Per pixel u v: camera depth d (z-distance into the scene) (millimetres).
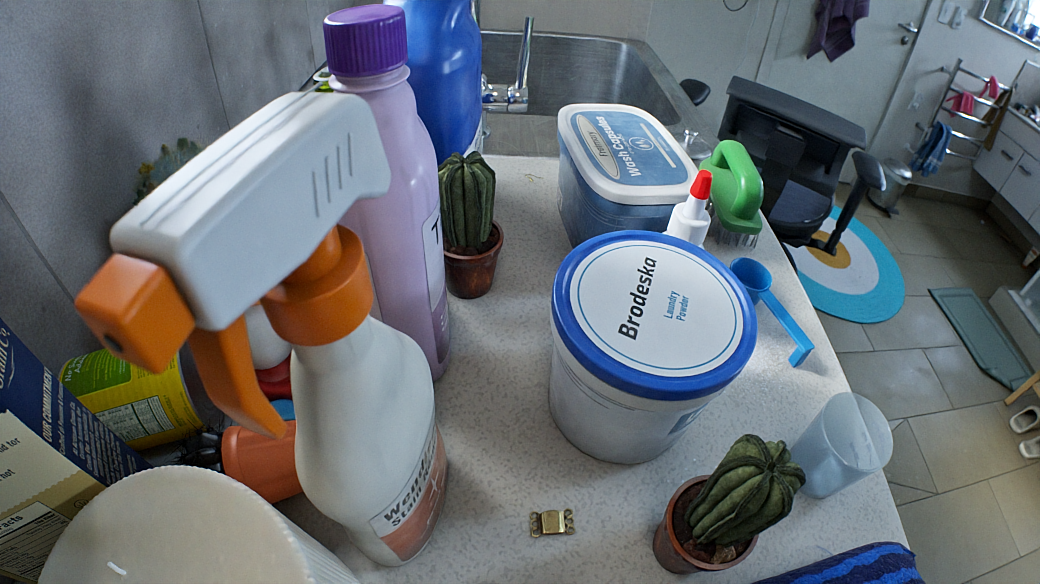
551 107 1042
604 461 296
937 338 1561
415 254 243
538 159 552
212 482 170
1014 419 1238
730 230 433
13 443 120
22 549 140
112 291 60
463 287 377
